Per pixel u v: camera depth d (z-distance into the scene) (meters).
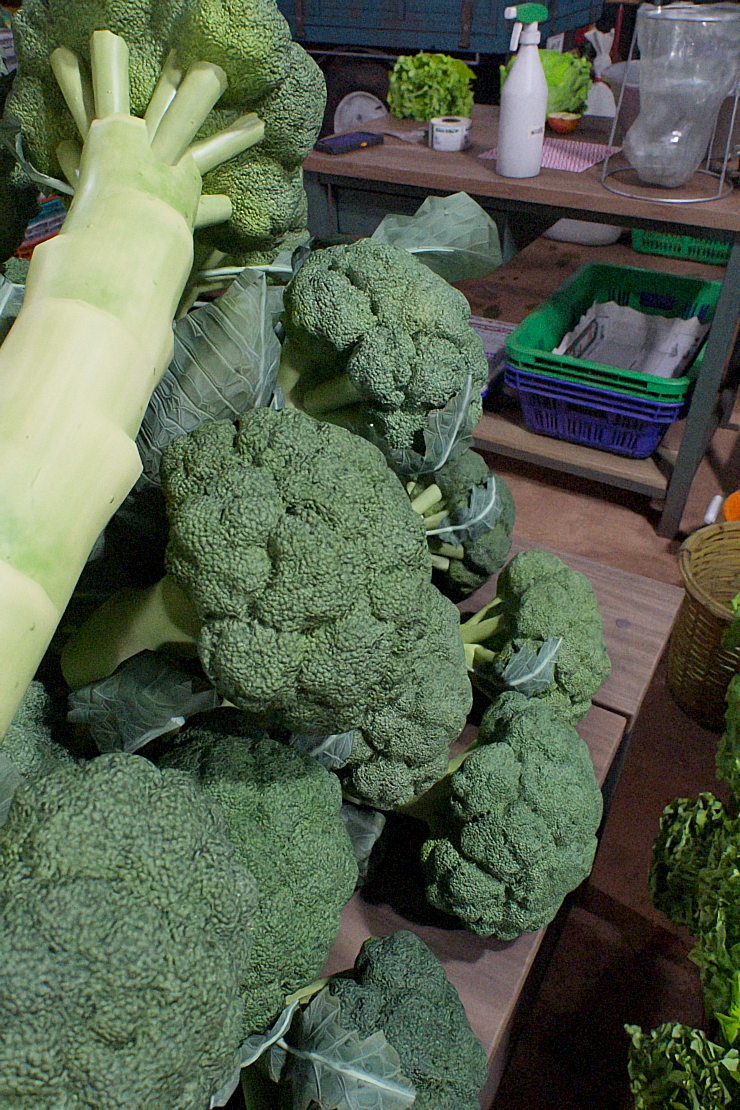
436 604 0.491
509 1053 0.945
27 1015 0.206
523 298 2.945
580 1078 1.014
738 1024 0.587
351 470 0.341
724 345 1.542
